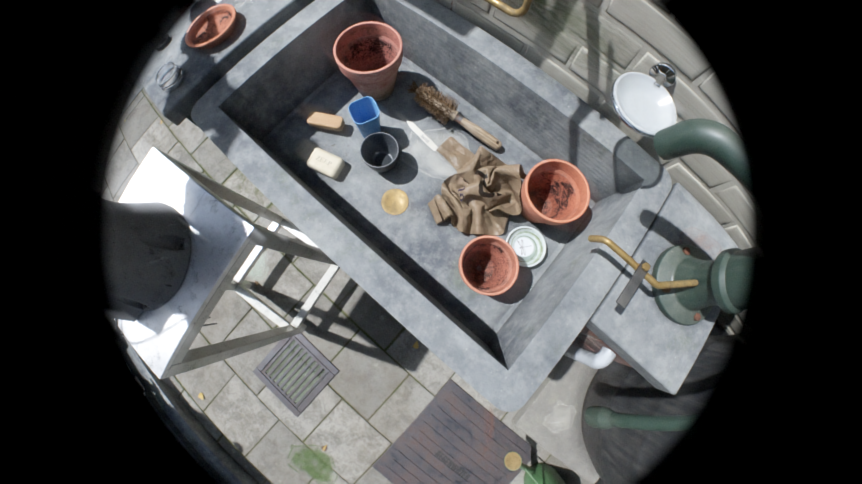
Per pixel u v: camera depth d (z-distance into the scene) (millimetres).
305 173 708
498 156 722
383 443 1199
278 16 593
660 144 312
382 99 743
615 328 479
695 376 497
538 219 585
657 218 521
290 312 1306
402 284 491
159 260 480
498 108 683
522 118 653
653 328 479
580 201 596
